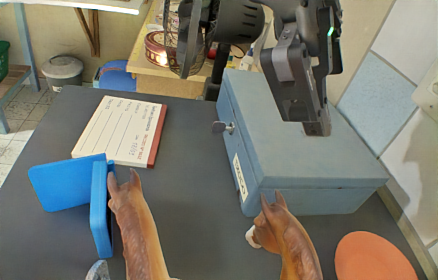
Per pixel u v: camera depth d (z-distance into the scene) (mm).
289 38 139
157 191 315
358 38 475
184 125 427
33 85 1725
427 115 322
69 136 352
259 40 1018
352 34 492
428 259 296
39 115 1595
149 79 838
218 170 364
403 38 365
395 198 364
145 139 368
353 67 487
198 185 336
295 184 274
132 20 1613
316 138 328
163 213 293
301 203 305
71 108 398
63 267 224
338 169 289
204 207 312
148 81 843
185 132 413
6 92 1372
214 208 314
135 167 336
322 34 156
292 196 290
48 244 236
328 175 277
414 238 328
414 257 314
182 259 258
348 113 487
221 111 438
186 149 383
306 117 163
